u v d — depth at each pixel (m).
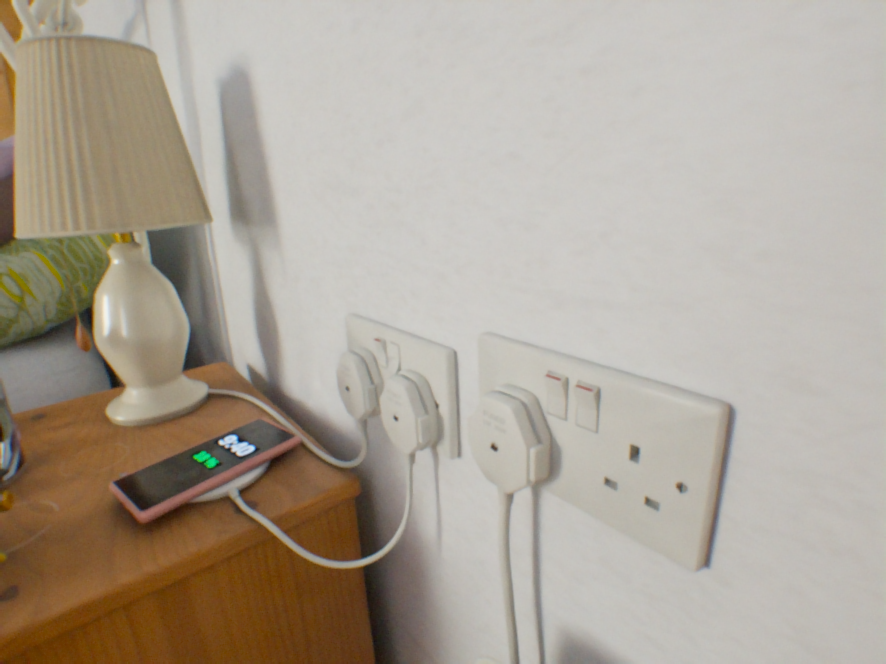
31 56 0.411
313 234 0.459
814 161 0.153
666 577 0.231
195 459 0.421
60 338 0.755
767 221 0.168
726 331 0.187
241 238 0.635
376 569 0.514
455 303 0.314
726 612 0.209
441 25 0.271
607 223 0.217
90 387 0.729
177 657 0.348
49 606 0.286
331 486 0.410
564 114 0.223
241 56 0.511
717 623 0.214
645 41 0.187
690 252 0.191
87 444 0.486
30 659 0.282
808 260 0.160
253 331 0.679
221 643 0.371
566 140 0.225
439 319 0.331
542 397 0.258
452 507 0.369
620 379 0.219
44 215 0.427
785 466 0.179
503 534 0.283
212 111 0.626
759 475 0.187
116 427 0.522
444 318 0.326
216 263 0.763
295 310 0.535
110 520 0.368
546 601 0.305
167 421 0.534
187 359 1.174
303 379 0.561
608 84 0.203
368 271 0.392
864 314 0.151
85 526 0.361
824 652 0.179
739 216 0.175
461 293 0.307
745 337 0.182
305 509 0.390
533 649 0.327
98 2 1.241
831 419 0.164
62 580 0.307
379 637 0.554
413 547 0.434
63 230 0.427
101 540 0.346
